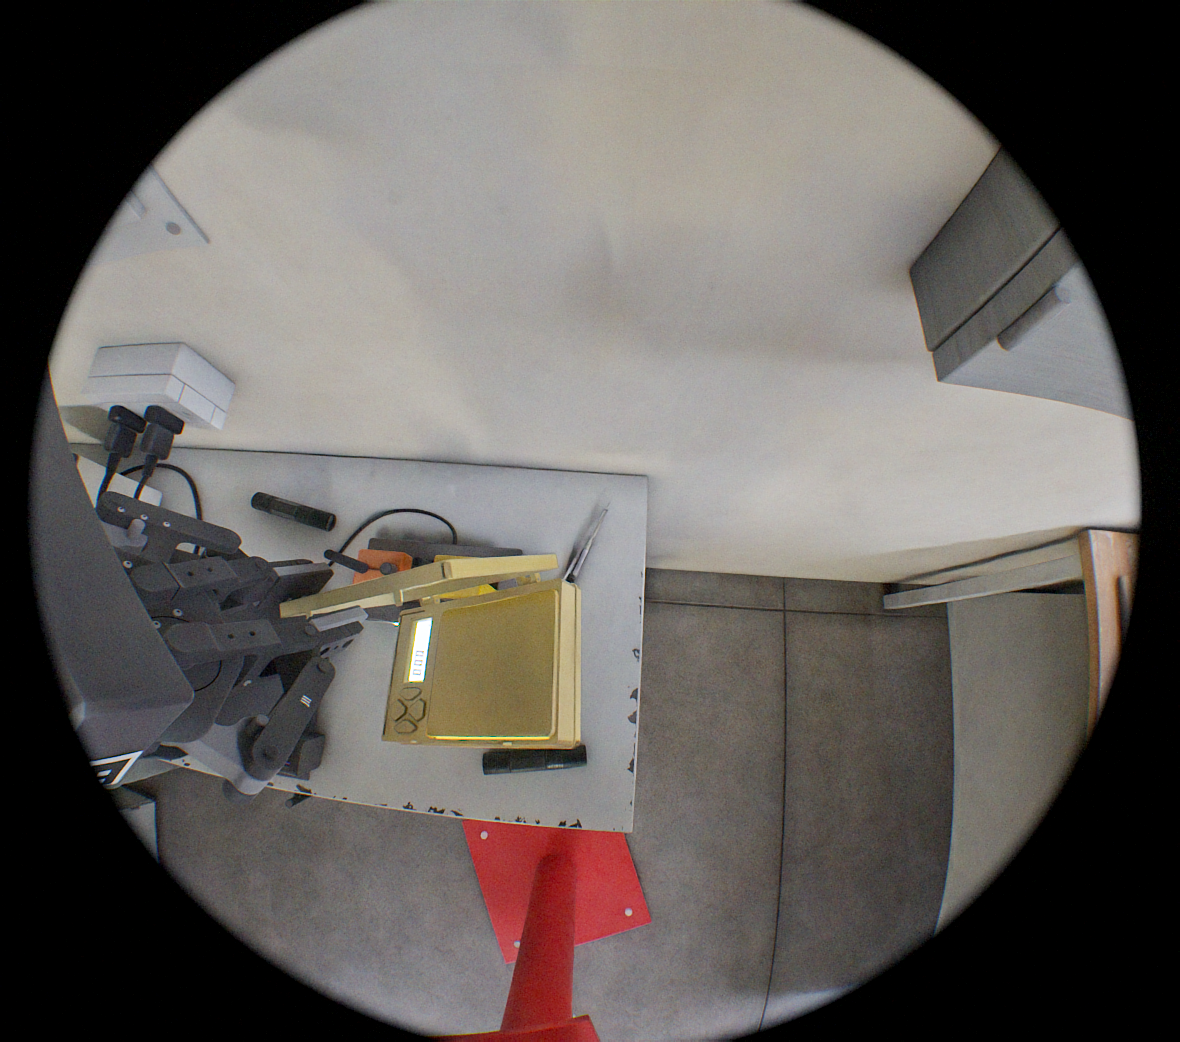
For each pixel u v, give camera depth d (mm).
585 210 259
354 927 1146
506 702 220
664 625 1381
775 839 1219
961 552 974
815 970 1107
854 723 1302
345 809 1238
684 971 1121
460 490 654
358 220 270
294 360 429
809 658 1354
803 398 436
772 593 1407
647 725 1306
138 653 69
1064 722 1099
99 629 64
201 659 147
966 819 1043
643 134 212
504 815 543
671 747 1290
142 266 299
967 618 1186
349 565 454
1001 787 1061
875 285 290
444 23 163
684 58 175
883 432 484
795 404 448
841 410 450
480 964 1126
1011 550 928
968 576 1241
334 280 323
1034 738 1092
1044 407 396
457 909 1169
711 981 1110
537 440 575
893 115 183
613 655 594
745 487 683
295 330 383
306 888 1172
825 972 1103
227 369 448
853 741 1288
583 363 409
